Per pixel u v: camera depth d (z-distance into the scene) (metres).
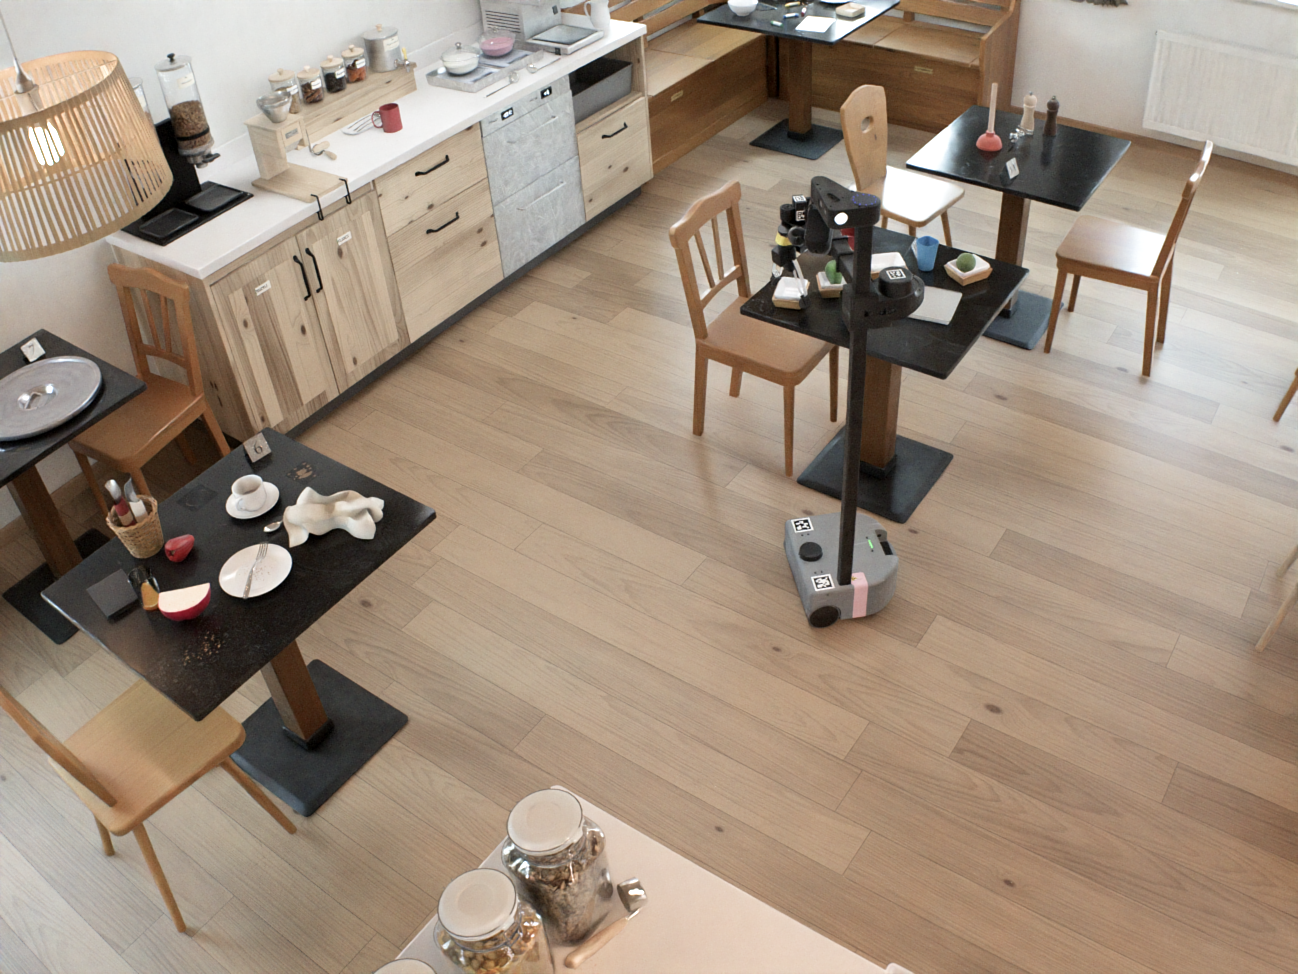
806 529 3.601
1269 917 2.620
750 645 3.461
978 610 3.500
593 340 4.798
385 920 2.824
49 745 2.321
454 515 4.009
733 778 3.098
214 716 2.789
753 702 3.294
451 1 4.995
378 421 4.467
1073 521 3.770
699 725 3.245
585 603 3.643
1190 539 3.662
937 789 3.017
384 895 2.880
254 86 4.302
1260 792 2.901
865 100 4.578
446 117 4.497
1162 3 5.454
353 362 4.448
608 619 3.583
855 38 6.139
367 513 2.828
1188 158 5.838
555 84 4.869
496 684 3.410
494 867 1.771
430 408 4.508
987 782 3.019
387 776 3.173
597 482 4.093
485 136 4.629
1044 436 4.123
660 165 5.989
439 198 4.532
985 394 4.339
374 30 4.569
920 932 2.702
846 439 3.066
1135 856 2.799
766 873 2.865
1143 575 3.555
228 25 4.098
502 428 4.375
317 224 4.055
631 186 5.606
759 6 5.802
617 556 3.797
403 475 4.199
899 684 3.303
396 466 4.242
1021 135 4.368
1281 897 2.657
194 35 3.994
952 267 3.541
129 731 2.763
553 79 4.821
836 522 3.615
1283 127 5.342
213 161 4.250
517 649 3.512
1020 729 3.143
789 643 3.456
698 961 1.627
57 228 3.815
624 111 5.343
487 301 5.104
